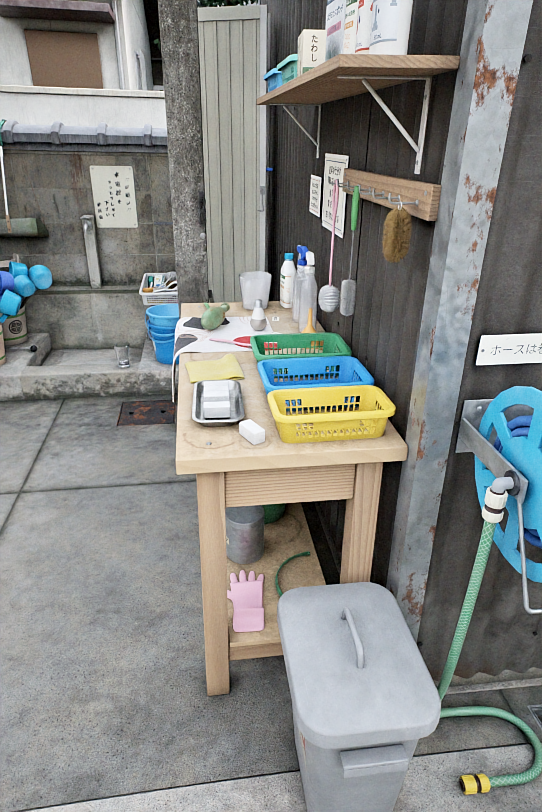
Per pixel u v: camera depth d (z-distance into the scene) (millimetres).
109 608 1748
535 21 844
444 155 984
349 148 1579
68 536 2059
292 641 1138
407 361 1214
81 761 1331
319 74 1008
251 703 1463
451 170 944
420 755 1355
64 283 3715
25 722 1417
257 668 1557
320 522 2146
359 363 1433
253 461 1151
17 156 3368
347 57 879
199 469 1142
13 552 1980
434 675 1469
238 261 3067
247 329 1896
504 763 1340
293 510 1917
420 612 1345
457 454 1174
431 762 1337
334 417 1160
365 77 993
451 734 1399
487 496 954
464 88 892
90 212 3550
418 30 1087
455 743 1379
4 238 3552
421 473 1168
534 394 906
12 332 3453
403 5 884
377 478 1249
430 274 1042
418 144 1067
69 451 2612
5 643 1631
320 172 1900
